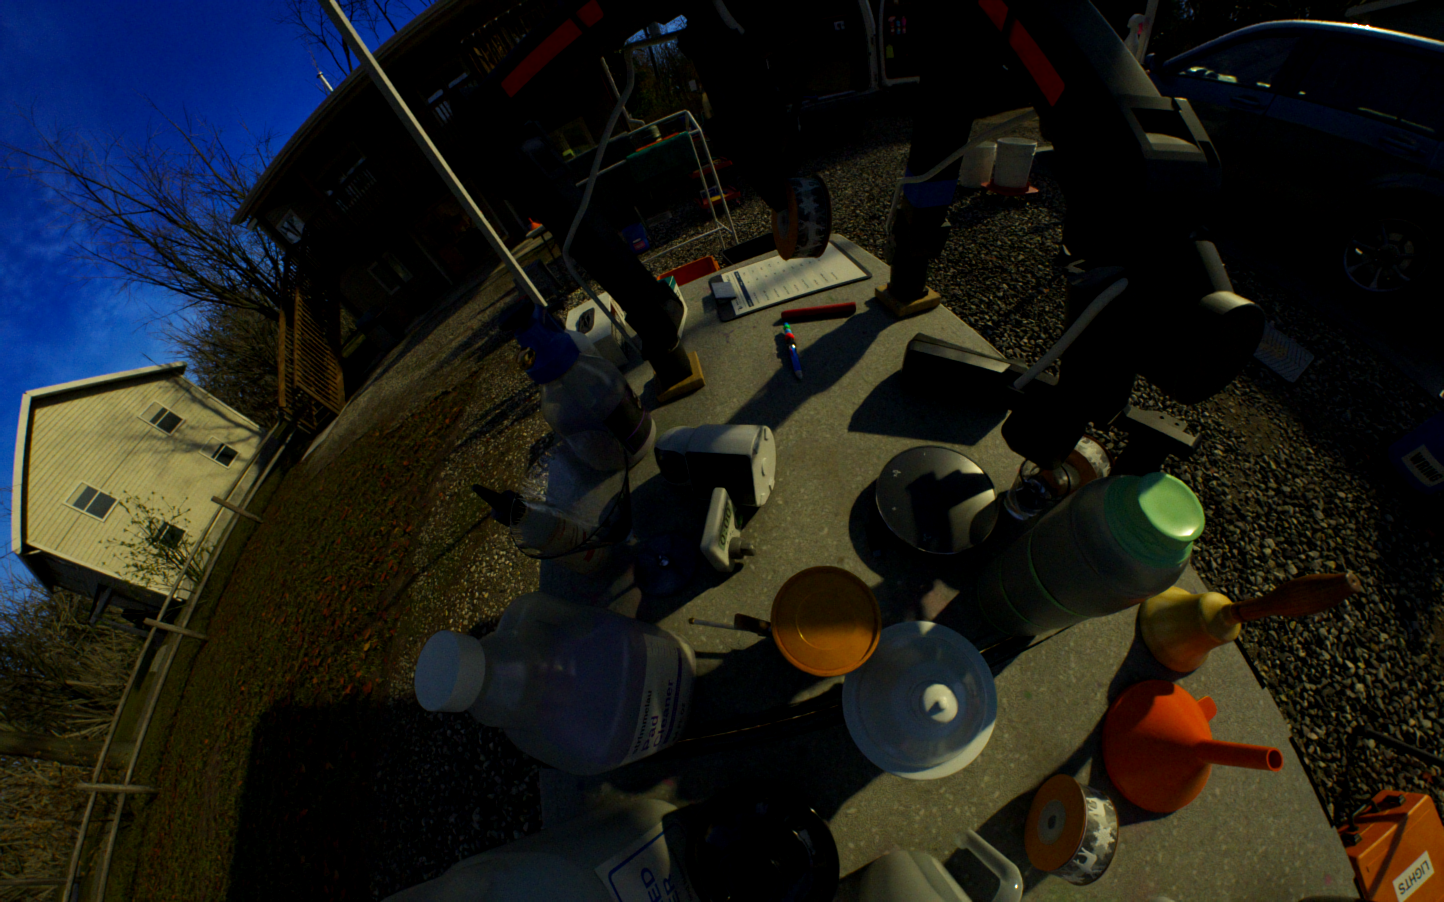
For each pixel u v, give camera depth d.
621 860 0.156
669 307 0.445
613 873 0.143
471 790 0.930
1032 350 1.235
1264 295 0.863
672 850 0.192
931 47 0.170
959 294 1.545
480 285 6.168
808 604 0.198
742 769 0.256
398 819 0.894
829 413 0.439
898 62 2.851
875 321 0.512
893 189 2.571
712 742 0.279
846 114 3.502
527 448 1.922
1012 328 1.314
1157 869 0.103
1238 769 0.107
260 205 4.050
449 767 0.991
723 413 0.498
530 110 0.236
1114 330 0.134
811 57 0.171
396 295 8.420
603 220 0.357
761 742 0.265
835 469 0.393
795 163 0.260
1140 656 0.189
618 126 6.843
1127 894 0.103
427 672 0.139
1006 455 0.331
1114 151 0.094
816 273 0.636
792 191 0.217
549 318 0.417
